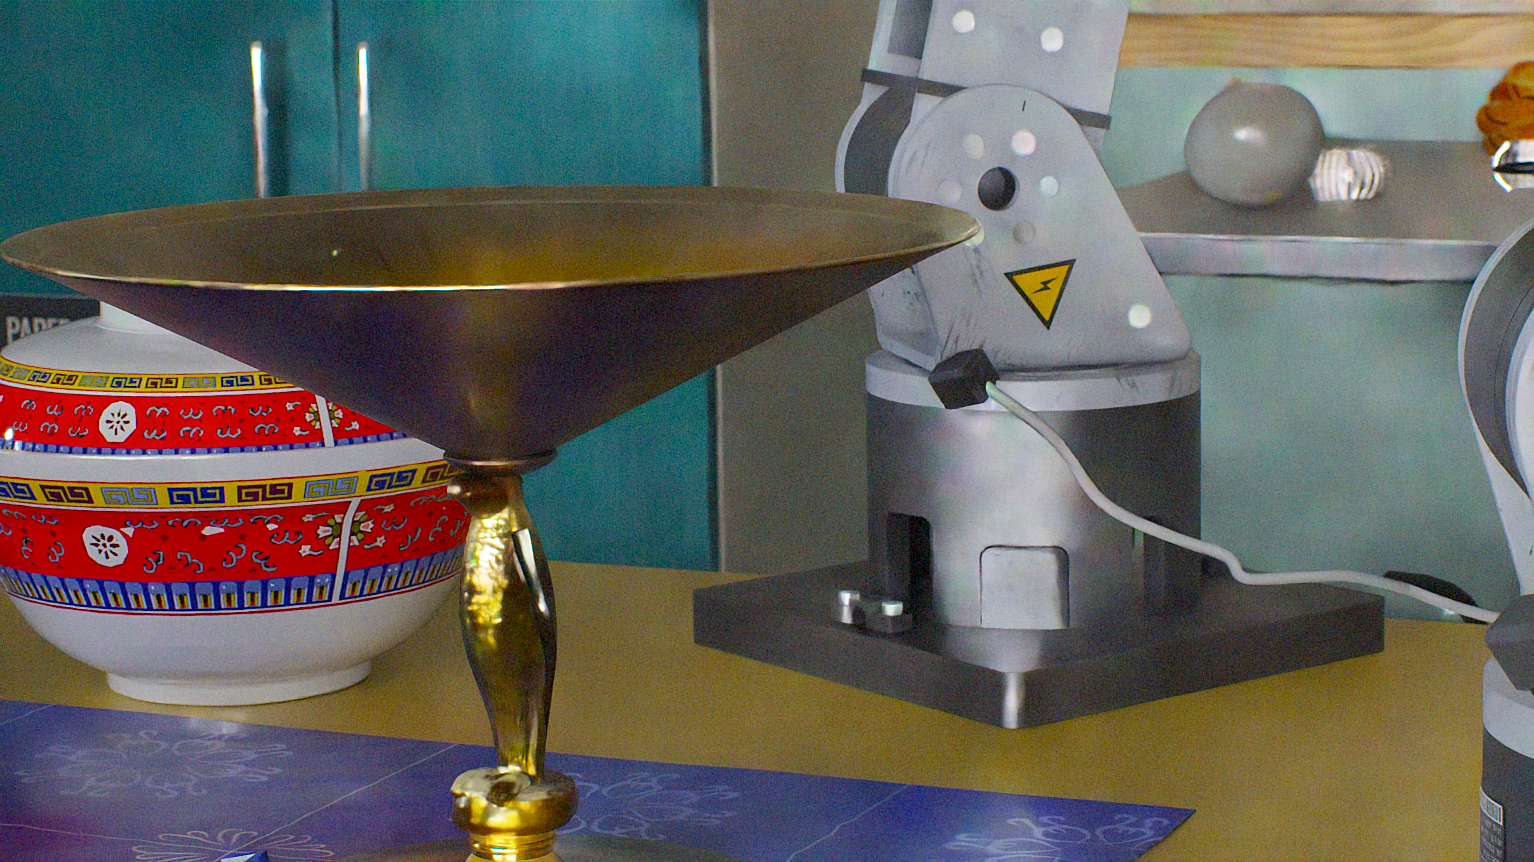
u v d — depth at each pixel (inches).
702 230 30.95
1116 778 33.30
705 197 31.44
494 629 28.28
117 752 34.79
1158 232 83.25
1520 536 23.91
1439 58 110.17
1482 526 112.38
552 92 98.98
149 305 25.75
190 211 30.62
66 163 105.96
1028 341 37.06
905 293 39.29
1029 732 35.14
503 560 28.25
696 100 97.22
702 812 32.16
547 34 98.77
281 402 35.30
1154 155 114.90
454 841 31.09
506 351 25.57
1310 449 114.29
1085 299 37.13
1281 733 34.92
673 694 37.06
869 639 36.86
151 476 34.44
